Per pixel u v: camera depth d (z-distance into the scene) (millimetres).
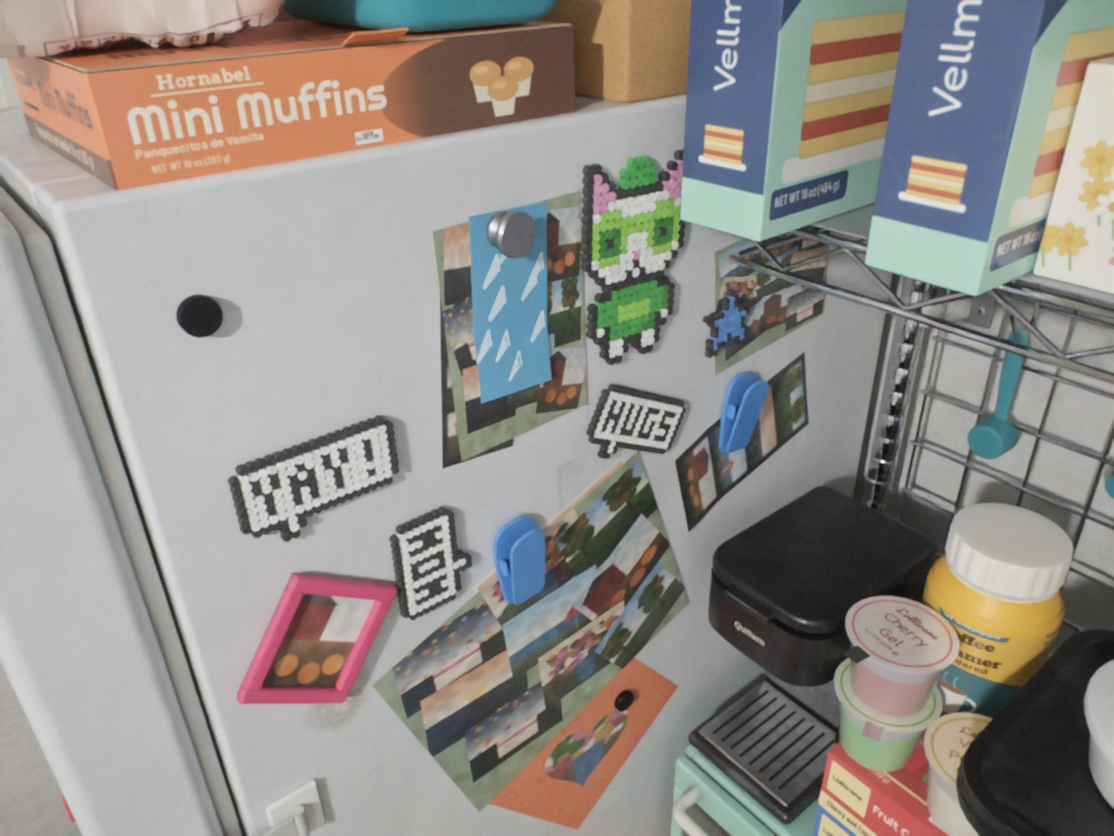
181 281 389
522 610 632
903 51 413
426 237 462
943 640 593
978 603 598
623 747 805
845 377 810
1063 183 424
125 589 429
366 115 422
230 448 435
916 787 622
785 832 729
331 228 425
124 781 470
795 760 765
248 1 401
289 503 463
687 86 510
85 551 408
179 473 423
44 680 419
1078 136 412
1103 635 576
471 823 695
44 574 399
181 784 495
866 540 706
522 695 671
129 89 352
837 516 736
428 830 662
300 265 422
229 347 415
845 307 763
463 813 682
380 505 511
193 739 505
